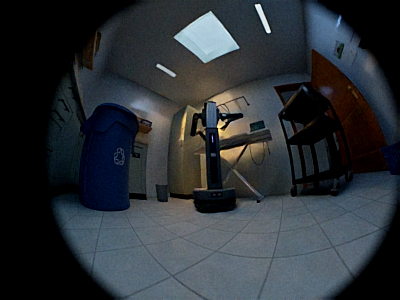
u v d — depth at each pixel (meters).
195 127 1.469
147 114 1.897
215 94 2.661
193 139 2.362
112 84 0.844
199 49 1.477
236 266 0.165
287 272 0.087
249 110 2.061
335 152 0.442
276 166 1.629
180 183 1.946
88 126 0.251
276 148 1.680
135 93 1.501
